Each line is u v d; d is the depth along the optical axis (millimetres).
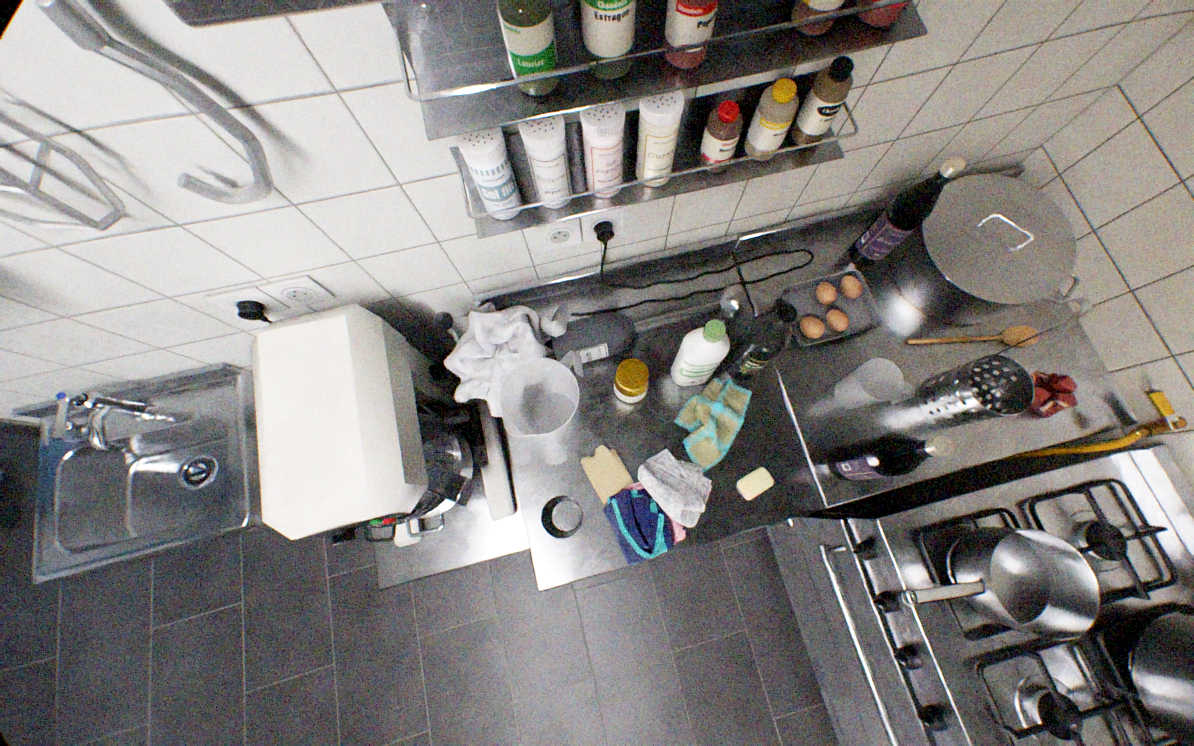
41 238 607
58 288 695
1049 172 1065
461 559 1280
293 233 700
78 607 1686
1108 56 831
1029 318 1066
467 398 1012
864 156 906
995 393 948
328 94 518
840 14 487
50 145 467
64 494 983
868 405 932
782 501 948
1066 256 956
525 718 1617
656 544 861
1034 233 958
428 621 1689
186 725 1599
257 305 817
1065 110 954
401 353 890
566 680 1649
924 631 911
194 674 1637
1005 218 930
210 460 1112
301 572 1725
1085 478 996
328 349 774
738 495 950
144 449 1077
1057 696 852
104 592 1700
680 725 1621
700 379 959
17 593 1694
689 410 987
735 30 540
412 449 826
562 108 507
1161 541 966
